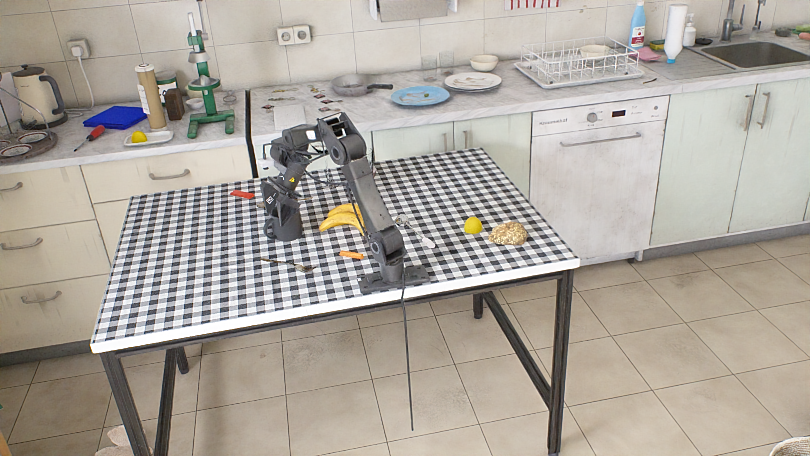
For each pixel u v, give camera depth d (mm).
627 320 2927
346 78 3017
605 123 2846
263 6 2913
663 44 3258
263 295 1837
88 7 2777
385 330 2951
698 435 2353
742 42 3298
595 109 2807
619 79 2894
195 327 1736
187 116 2775
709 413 2439
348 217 2087
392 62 3140
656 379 2604
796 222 3322
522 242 1984
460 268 1904
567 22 3224
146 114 2775
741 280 3142
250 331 1791
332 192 2366
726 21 3268
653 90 2803
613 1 3222
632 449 2315
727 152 3046
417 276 1861
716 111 2935
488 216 2159
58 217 2563
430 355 2792
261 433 2464
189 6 2853
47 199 2523
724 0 3336
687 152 3002
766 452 2275
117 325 1752
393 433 2432
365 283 1844
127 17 2824
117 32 2843
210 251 2056
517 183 2898
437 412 2511
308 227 2156
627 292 3105
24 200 2507
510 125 2765
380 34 3070
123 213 2608
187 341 1763
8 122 2628
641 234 3160
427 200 2277
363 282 1849
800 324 2845
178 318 1765
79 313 2764
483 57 3142
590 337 2841
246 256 2020
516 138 2798
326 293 1831
